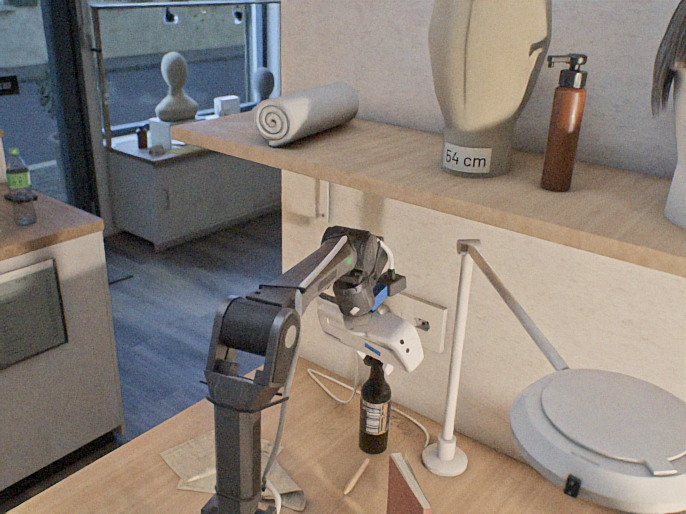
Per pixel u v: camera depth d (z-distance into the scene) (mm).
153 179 4048
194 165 4263
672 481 543
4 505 2265
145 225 4249
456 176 880
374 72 1151
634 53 884
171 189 4172
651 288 961
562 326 1068
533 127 1001
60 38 3859
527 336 1114
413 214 1187
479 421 1230
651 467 544
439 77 836
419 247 1200
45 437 2298
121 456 1178
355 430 1262
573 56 772
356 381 1220
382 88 1150
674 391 984
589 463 556
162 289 3776
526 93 840
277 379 747
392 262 1097
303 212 1359
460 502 1100
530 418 610
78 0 3877
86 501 1079
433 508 1086
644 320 981
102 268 2291
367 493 1112
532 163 950
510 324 1127
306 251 1387
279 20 5107
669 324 960
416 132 1107
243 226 4707
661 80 695
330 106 1043
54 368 2251
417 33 1077
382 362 1110
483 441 1238
